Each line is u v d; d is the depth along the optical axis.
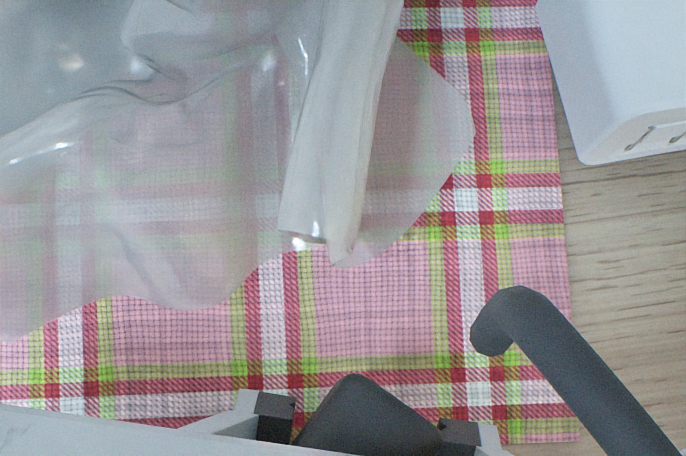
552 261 0.334
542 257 0.335
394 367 0.331
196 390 0.331
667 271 0.337
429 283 0.334
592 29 0.302
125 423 0.255
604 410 0.109
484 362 0.332
